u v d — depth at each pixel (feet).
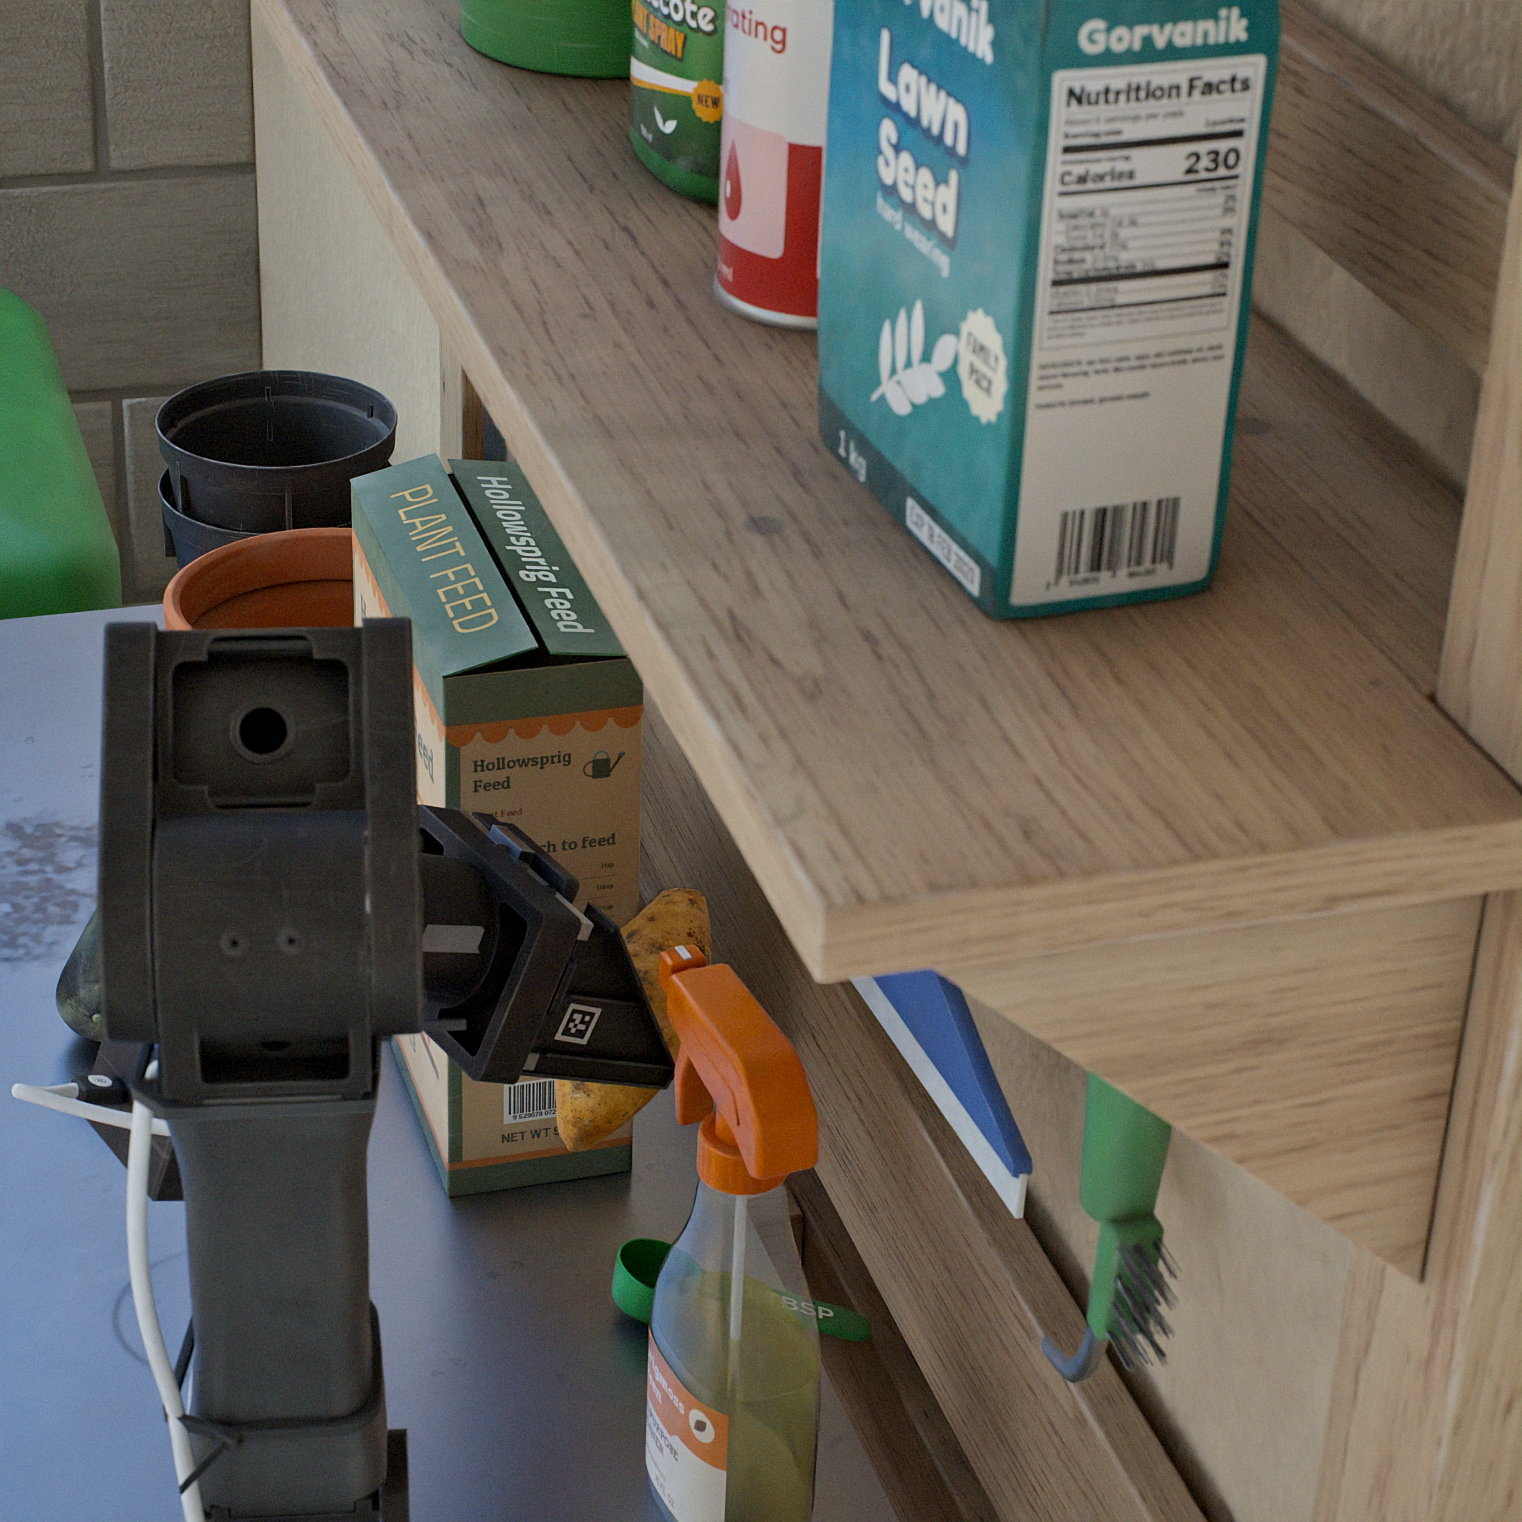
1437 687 2.703
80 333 9.856
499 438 5.938
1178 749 2.613
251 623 5.734
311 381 6.204
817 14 3.169
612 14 3.930
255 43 9.537
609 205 3.608
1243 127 2.642
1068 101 2.575
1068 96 2.574
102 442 10.036
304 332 9.278
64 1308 4.656
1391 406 3.199
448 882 4.222
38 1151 4.967
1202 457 2.776
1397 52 3.110
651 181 3.678
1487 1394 2.831
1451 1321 2.801
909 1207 4.567
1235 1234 3.778
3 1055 5.177
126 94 9.559
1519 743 2.582
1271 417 3.185
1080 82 2.571
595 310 3.348
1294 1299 3.643
